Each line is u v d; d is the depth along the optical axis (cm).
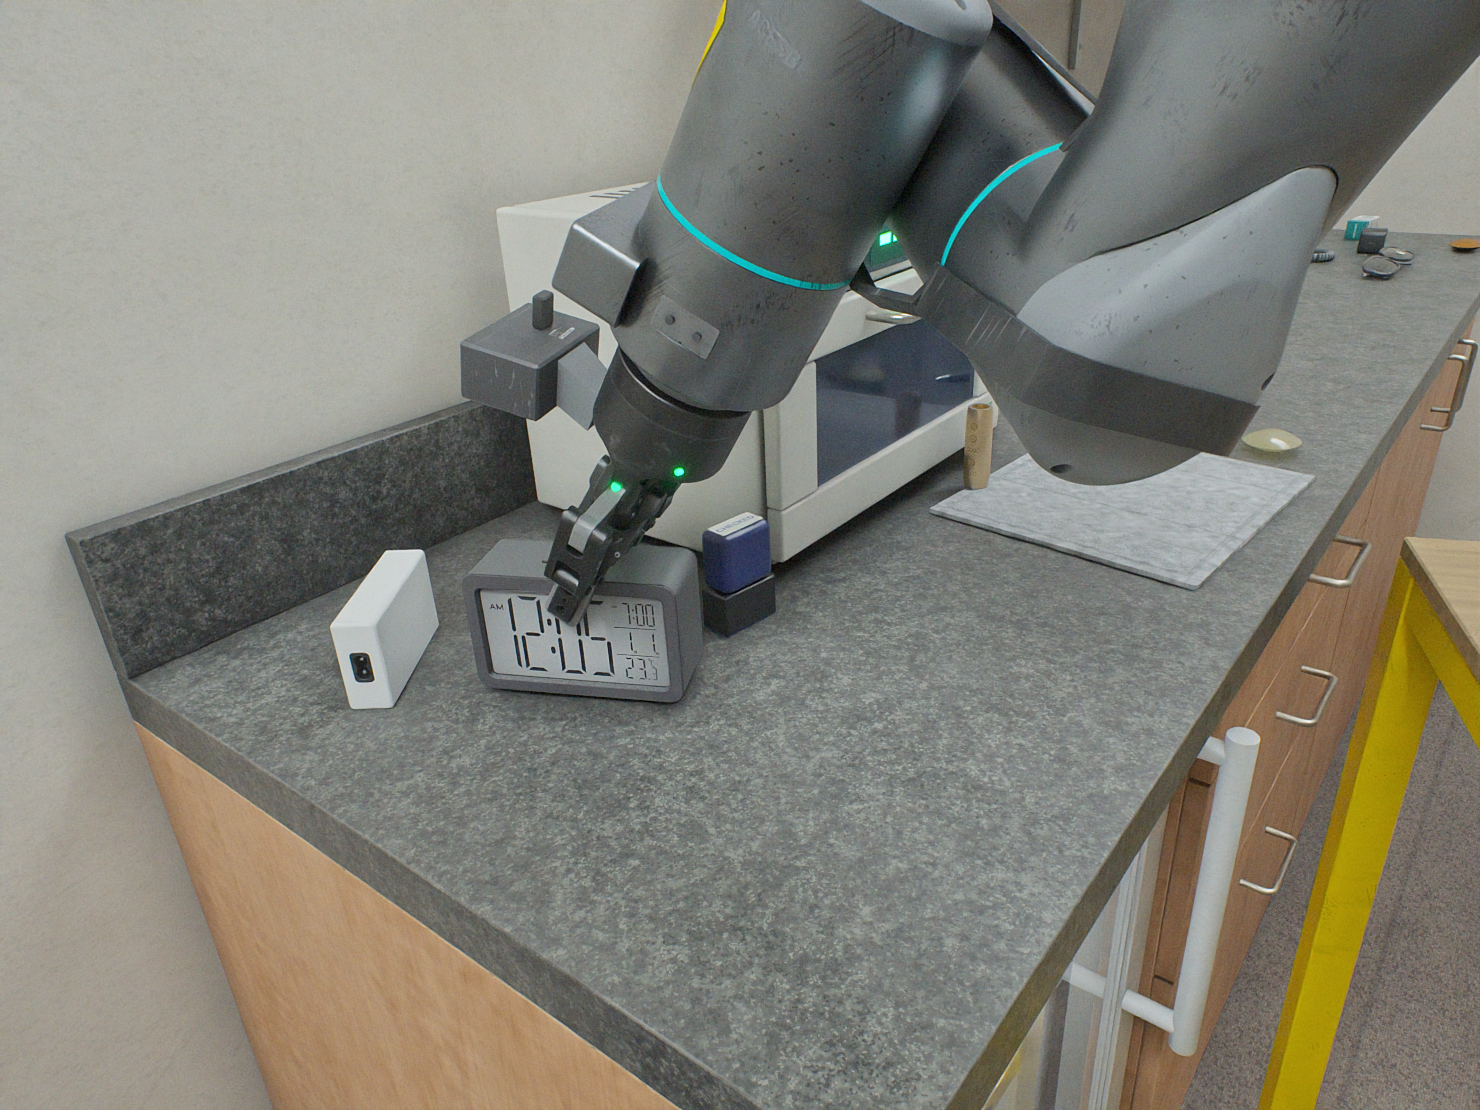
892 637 68.0
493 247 83.6
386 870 52.5
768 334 45.5
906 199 44.7
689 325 45.4
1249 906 127.6
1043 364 34.8
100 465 64.6
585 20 85.5
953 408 89.9
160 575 67.2
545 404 53.3
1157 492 86.1
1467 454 200.9
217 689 65.9
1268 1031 139.7
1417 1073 133.7
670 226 44.0
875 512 86.1
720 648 67.7
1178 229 33.9
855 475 78.3
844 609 71.6
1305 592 99.5
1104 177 34.3
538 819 53.3
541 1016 47.6
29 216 58.8
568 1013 45.7
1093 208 34.8
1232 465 90.8
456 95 77.8
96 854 70.4
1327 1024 93.8
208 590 70.0
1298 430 98.9
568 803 54.4
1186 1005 84.4
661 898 48.0
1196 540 77.8
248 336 69.9
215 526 69.3
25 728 65.0
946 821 51.9
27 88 57.3
